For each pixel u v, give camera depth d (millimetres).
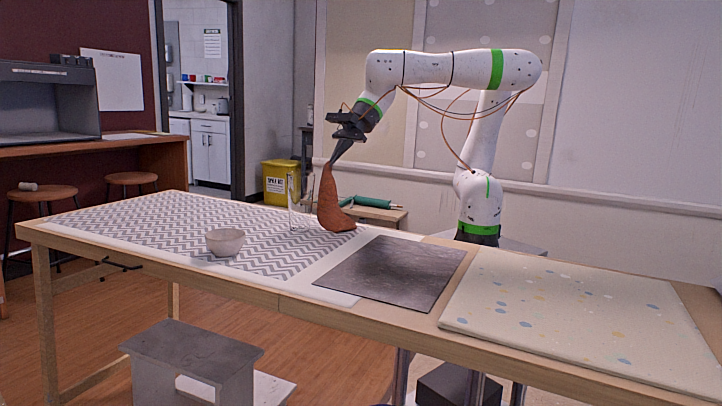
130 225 1298
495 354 749
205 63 5858
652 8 1983
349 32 2585
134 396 1376
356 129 1403
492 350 753
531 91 2244
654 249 2157
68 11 2902
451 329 806
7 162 2704
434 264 1115
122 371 1986
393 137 2596
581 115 2174
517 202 2377
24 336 2219
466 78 1335
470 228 1437
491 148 1566
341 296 919
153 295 2698
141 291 2741
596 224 2239
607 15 2055
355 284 974
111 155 3312
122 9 3235
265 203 4941
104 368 1594
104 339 2222
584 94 2152
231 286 971
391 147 2613
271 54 4898
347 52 2613
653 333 830
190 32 5861
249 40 4534
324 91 2724
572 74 2156
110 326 2340
